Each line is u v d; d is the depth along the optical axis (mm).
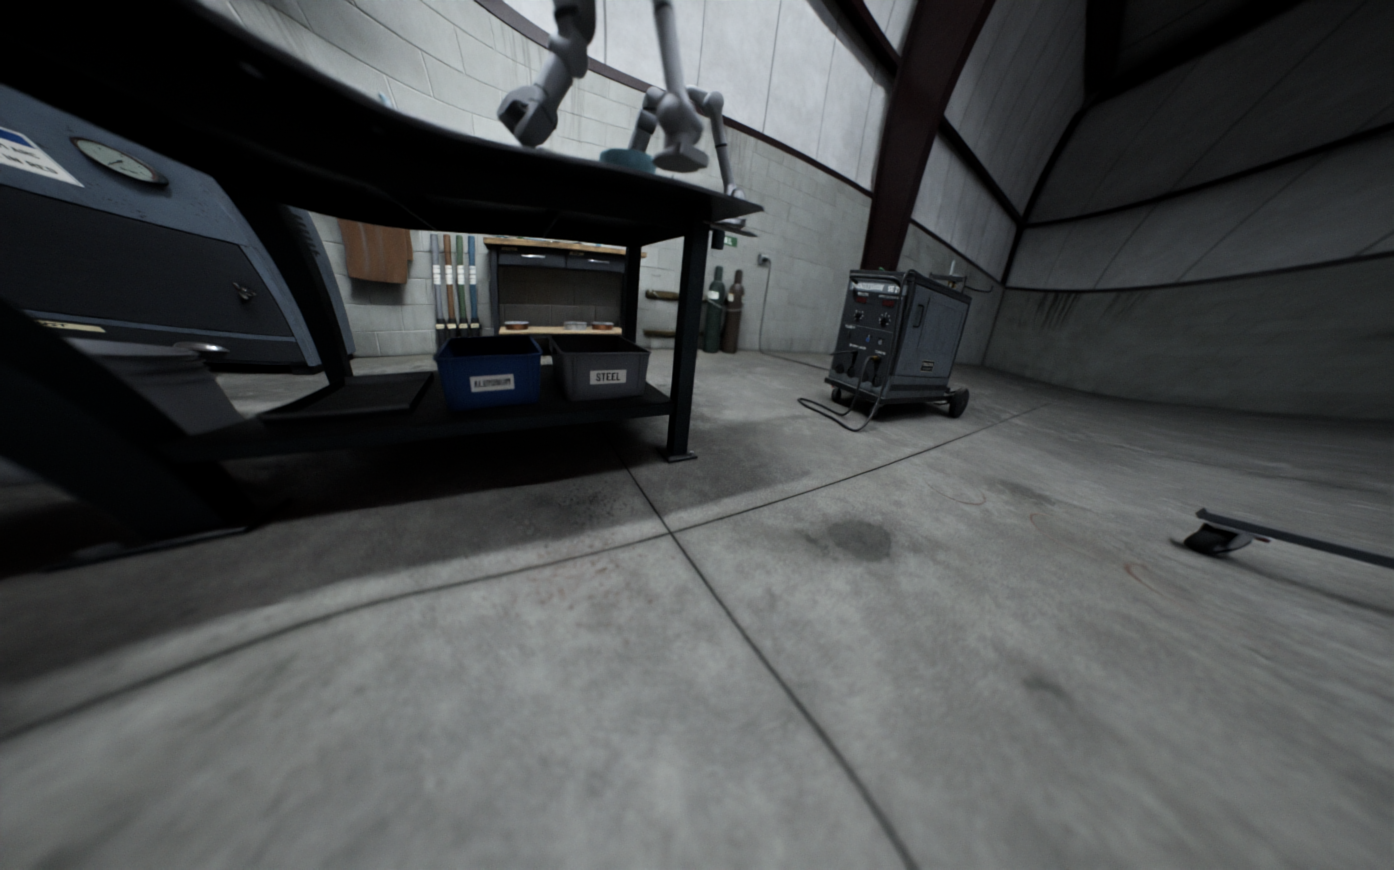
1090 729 452
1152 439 2534
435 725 367
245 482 752
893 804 348
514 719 388
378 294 2031
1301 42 5582
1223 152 5782
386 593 522
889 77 3735
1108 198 6472
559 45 616
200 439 572
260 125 487
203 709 385
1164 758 447
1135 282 6270
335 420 688
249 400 1221
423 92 1786
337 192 864
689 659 519
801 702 460
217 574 531
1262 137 5624
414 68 1746
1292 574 929
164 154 690
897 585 713
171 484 566
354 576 541
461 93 1860
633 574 685
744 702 456
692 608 621
